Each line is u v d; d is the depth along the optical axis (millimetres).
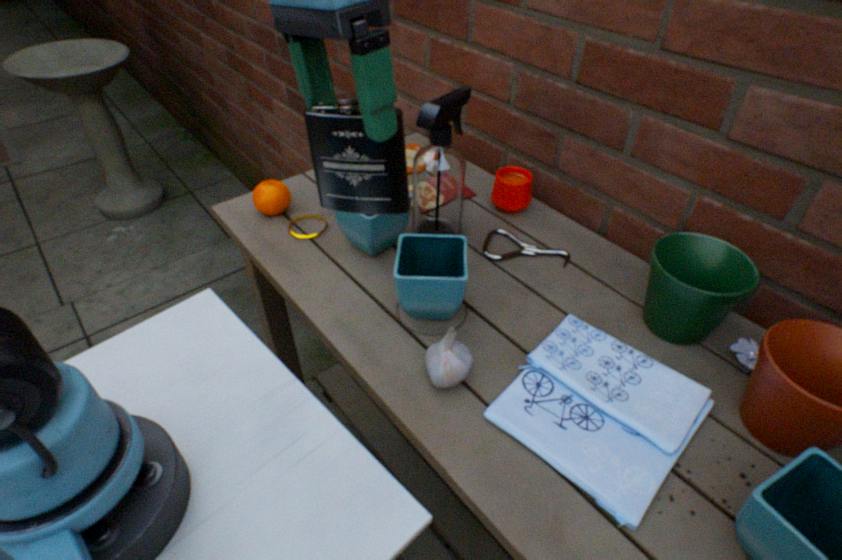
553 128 819
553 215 853
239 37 1659
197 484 504
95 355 626
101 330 1656
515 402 565
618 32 668
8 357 319
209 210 2173
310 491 500
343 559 454
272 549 460
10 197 2239
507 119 886
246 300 1765
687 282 676
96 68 1723
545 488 501
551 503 490
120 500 436
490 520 478
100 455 398
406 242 669
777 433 514
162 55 2509
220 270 1882
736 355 629
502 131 907
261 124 1837
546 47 763
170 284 1822
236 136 2125
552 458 513
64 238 2020
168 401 577
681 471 515
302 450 533
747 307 689
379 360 620
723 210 656
